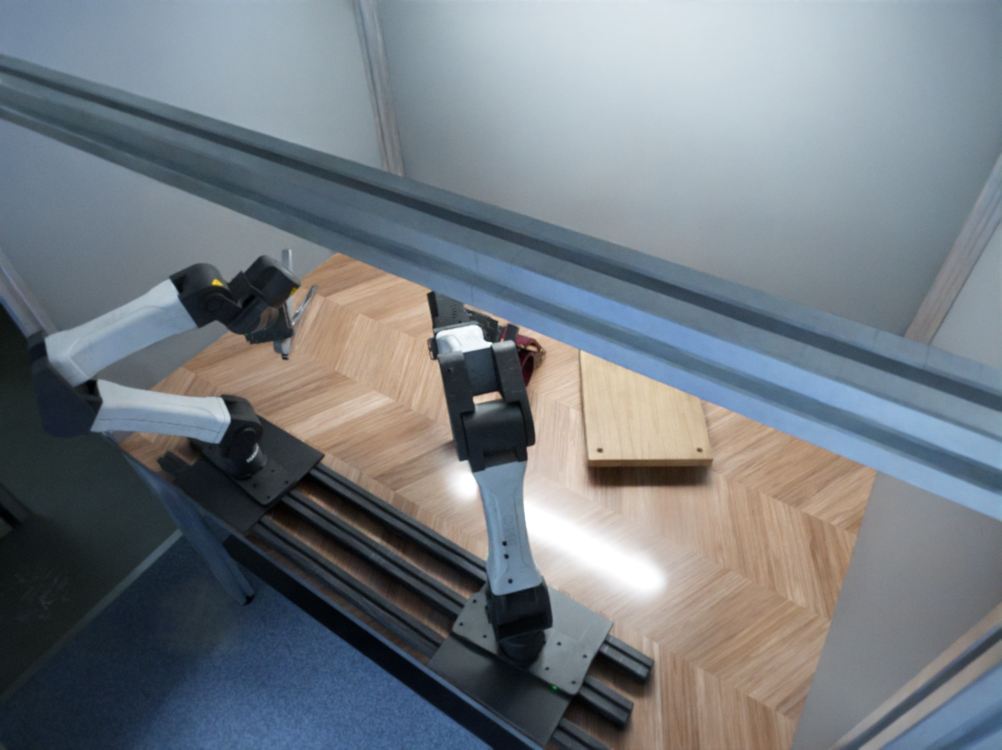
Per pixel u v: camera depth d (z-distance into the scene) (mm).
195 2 1143
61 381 830
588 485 1157
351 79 1520
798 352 256
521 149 1482
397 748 1568
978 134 971
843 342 261
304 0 1331
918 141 1023
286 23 1316
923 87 974
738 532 1078
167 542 1996
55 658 1749
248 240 1444
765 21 1040
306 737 1592
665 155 1290
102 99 481
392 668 1477
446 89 1495
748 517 1097
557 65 1299
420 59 1482
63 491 2151
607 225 1480
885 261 1173
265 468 1152
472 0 1314
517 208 1603
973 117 961
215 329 1459
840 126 1075
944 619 505
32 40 956
